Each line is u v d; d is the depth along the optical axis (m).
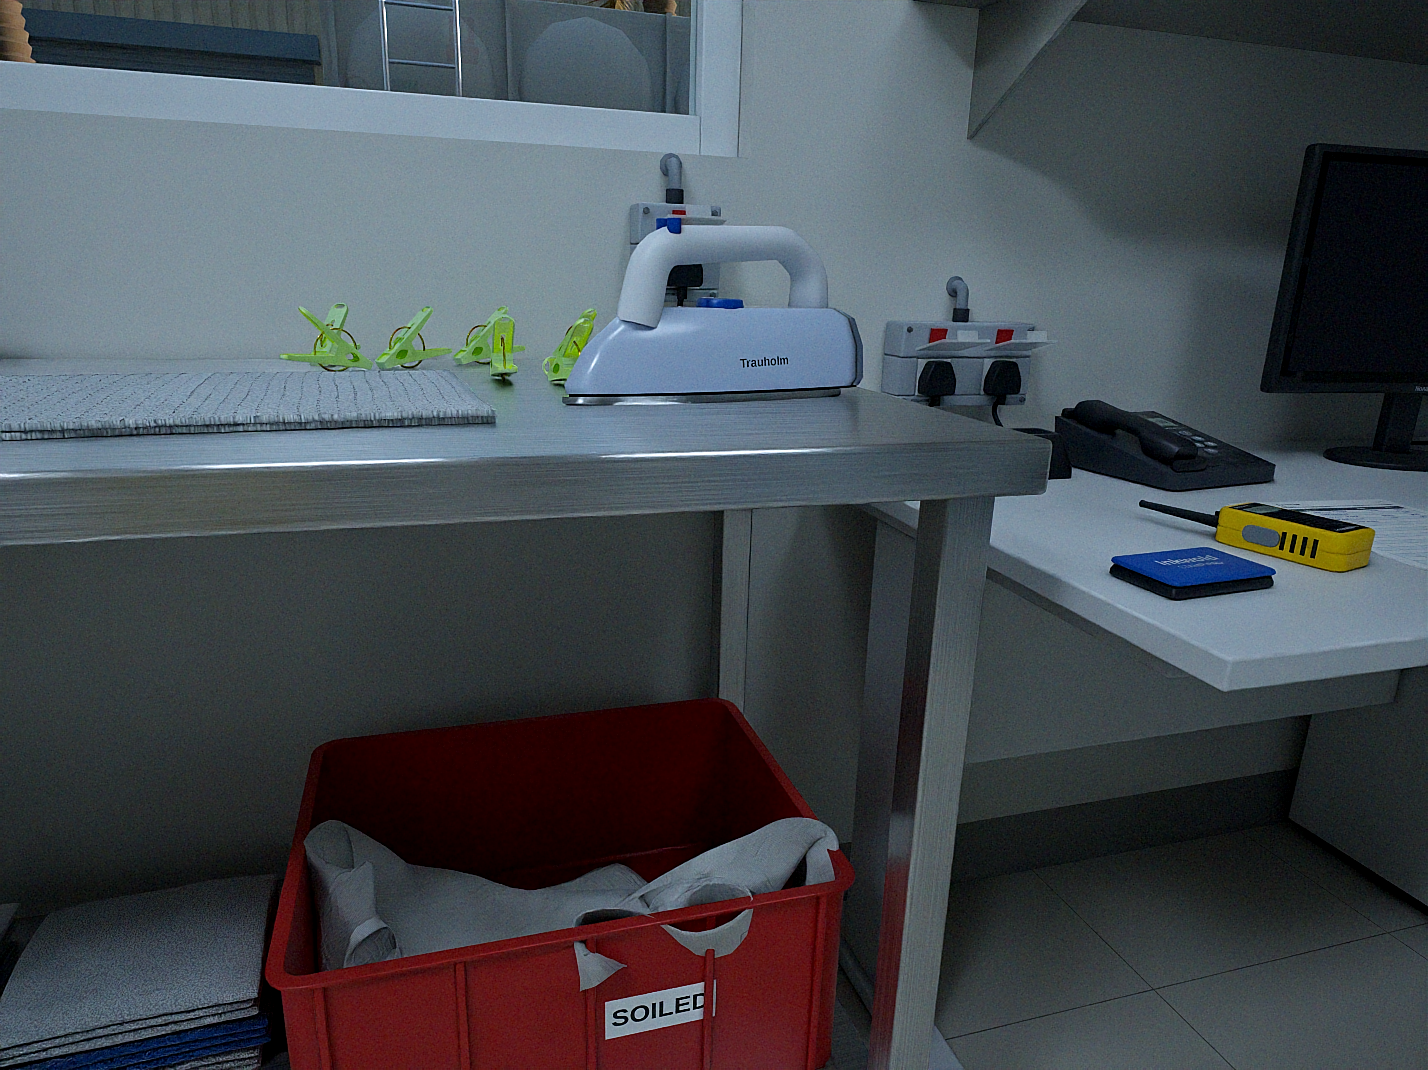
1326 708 1.451
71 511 0.472
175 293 0.984
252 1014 0.853
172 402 0.623
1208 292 1.372
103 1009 0.817
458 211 1.043
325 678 1.145
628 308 0.737
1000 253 1.255
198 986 0.847
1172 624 0.664
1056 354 1.325
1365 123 1.371
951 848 0.746
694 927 0.797
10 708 1.049
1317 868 1.600
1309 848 1.657
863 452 0.595
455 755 1.091
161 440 0.546
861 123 1.150
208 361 0.976
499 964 0.750
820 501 0.596
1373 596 0.737
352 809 1.072
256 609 1.098
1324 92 1.336
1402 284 1.223
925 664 0.697
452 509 0.528
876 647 1.182
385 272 1.038
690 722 1.173
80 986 0.843
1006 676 1.244
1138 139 1.269
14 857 1.095
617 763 1.158
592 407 0.725
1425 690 1.446
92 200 0.940
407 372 0.832
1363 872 1.583
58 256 0.945
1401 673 1.481
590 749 1.141
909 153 1.179
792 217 1.157
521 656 1.213
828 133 1.141
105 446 0.524
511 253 1.072
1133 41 1.226
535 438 0.586
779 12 1.085
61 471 0.467
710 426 0.651
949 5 1.141
